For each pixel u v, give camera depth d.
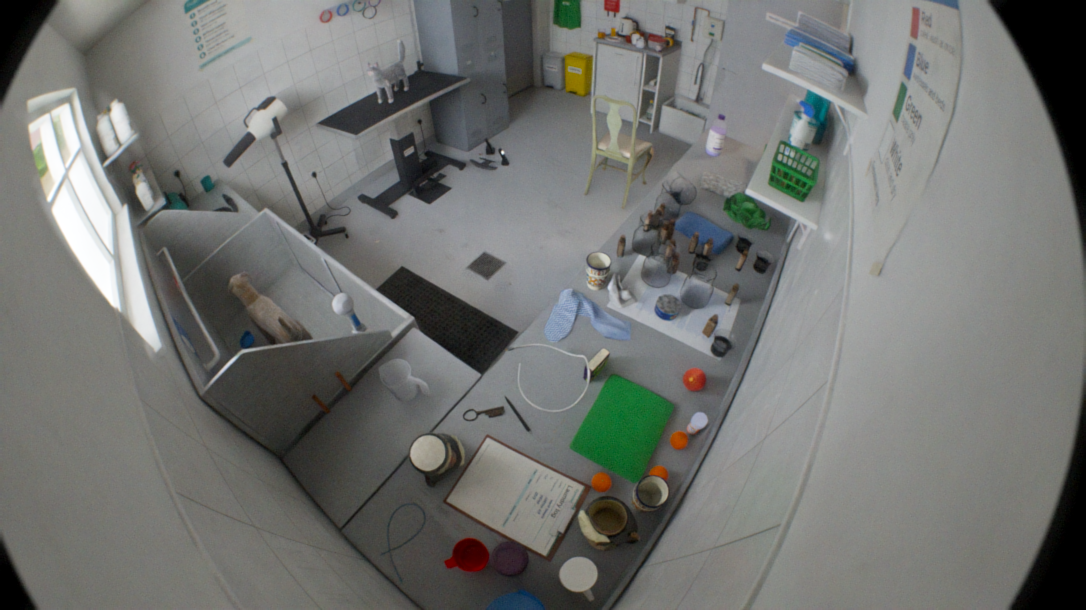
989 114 0.090
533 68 4.478
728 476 0.649
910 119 0.321
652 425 1.088
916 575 0.095
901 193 0.344
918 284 0.252
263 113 1.972
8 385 0.076
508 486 1.022
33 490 0.066
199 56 1.558
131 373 0.435
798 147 1.097
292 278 2.076
